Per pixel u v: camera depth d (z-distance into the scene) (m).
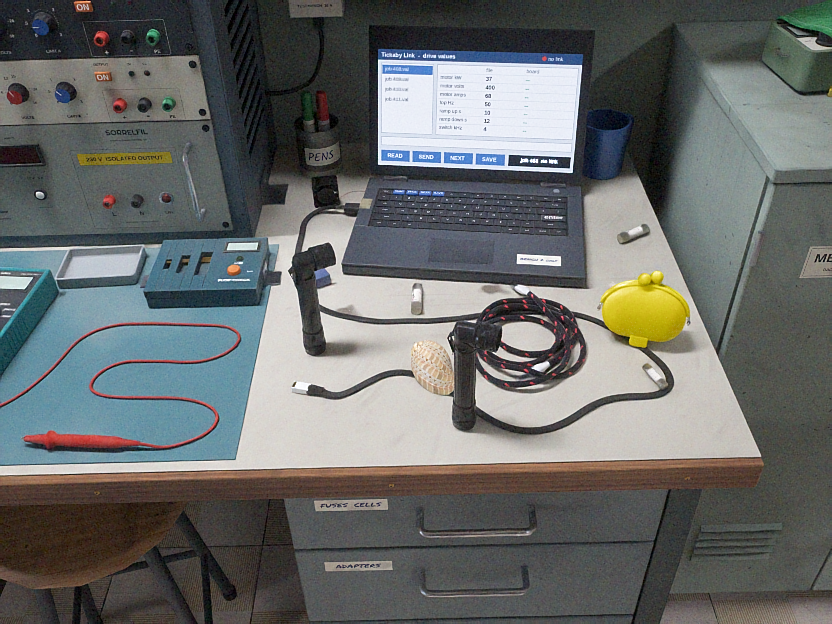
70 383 0.984
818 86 1.083
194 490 0.880
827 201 0.980
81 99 1.061
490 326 0.820
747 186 1.039
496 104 1.235
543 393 0.954
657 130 1.419
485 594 1.001
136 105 1.067
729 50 1.217
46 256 1.192
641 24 1.315
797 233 1.009
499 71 1.217
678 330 0.980
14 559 1.076
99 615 1.621
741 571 1.488
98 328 1.057
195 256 1.130
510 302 1.065
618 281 1.115
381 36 1.221
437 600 1.078
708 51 1.216
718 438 0.894
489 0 1.288
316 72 1.330
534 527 0.925
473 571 1.035
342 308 1.084
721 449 0.882
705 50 1.219
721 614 1.590
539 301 1.057
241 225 1.193
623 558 1.020
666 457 0.875
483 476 0.870
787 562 1.471
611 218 1.235
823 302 1.081
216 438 0.910
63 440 0.894
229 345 1.030
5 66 1.032
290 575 1.680
